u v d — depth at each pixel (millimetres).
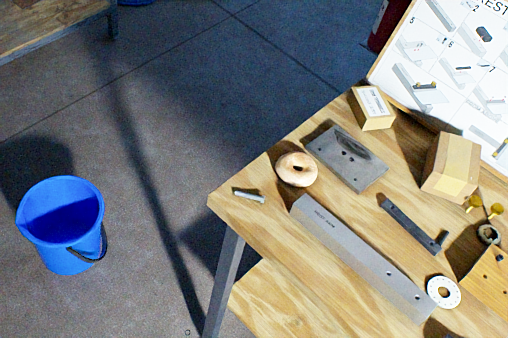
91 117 2325
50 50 2551
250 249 2013
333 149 1155
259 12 2894
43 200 1840
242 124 2391
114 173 2159
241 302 1567
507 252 1056
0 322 1755
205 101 2453
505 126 1137
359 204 1090
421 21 1190
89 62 2529
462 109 1183
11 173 2109
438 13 1164
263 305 1568
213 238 2026
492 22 1104
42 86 2406
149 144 2268
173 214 2071
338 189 1107
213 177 2198
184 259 1960
